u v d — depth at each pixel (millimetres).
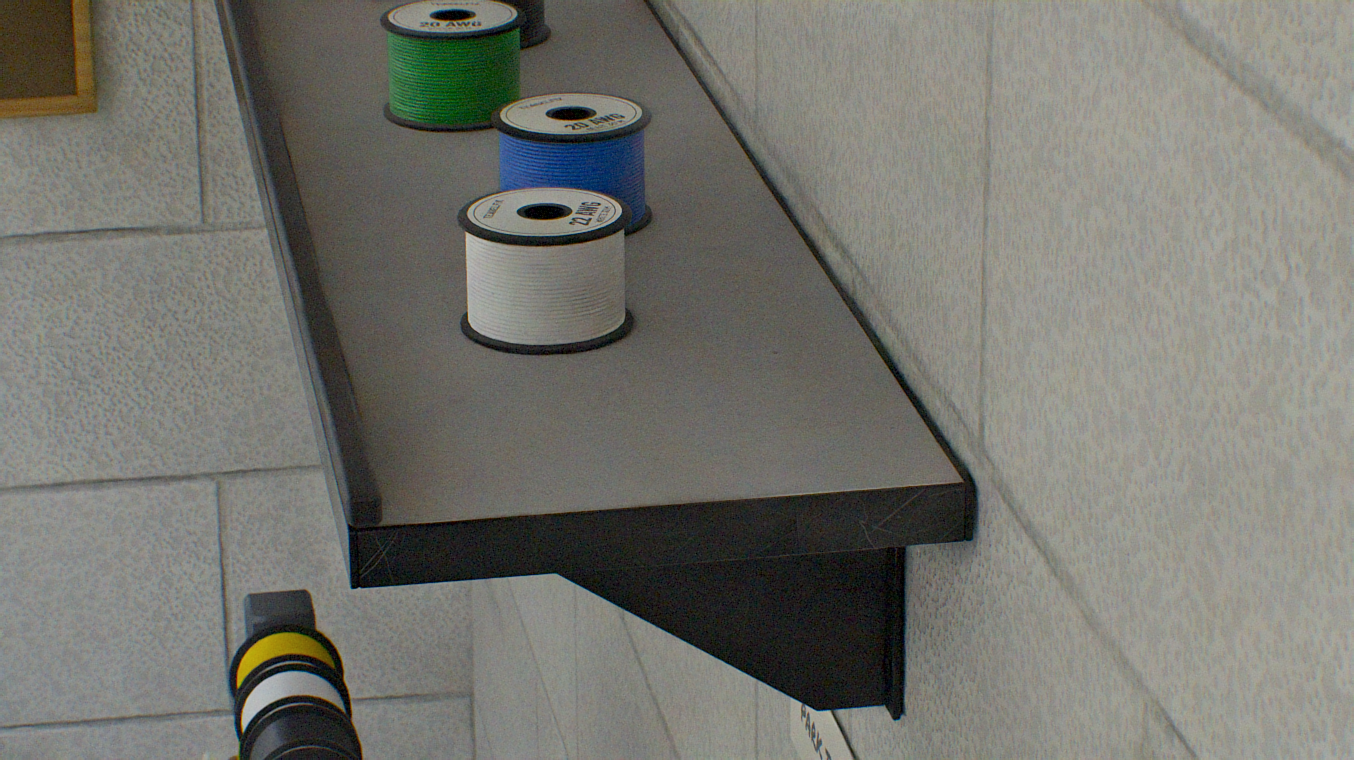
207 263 2881
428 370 1394
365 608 3006
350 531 1250
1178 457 1050
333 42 1834
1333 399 916
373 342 1424
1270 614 976
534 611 2597
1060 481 1179
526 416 1348
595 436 1329
